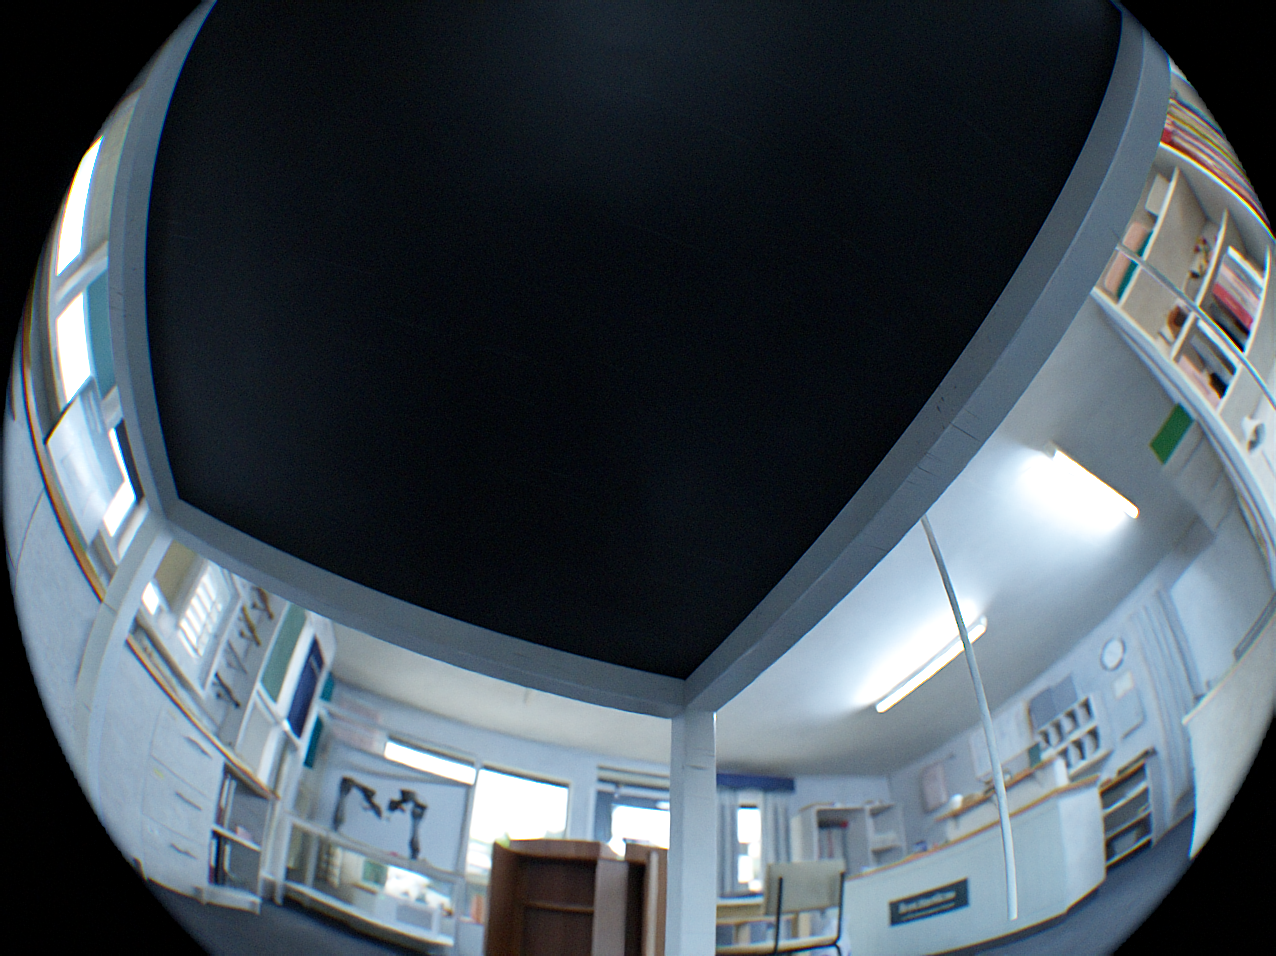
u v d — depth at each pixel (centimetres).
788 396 36.4
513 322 33.3
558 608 52.5
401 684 408.7
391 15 18.8
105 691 25.9
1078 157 22.0
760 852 435.8
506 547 47.0
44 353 41.4
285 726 258.0
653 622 53.4
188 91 16.9
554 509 43.8
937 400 34.8
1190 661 227.3
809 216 28.3
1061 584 306.0
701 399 36.8
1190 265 114.3
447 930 273.1
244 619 203.0
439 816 345.5
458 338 34.0
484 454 40.3
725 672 52.6
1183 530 273.4
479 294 32.0
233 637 203.2
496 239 29.7
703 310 32.7
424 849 317.9
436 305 32.4
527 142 25.7
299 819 228.6
